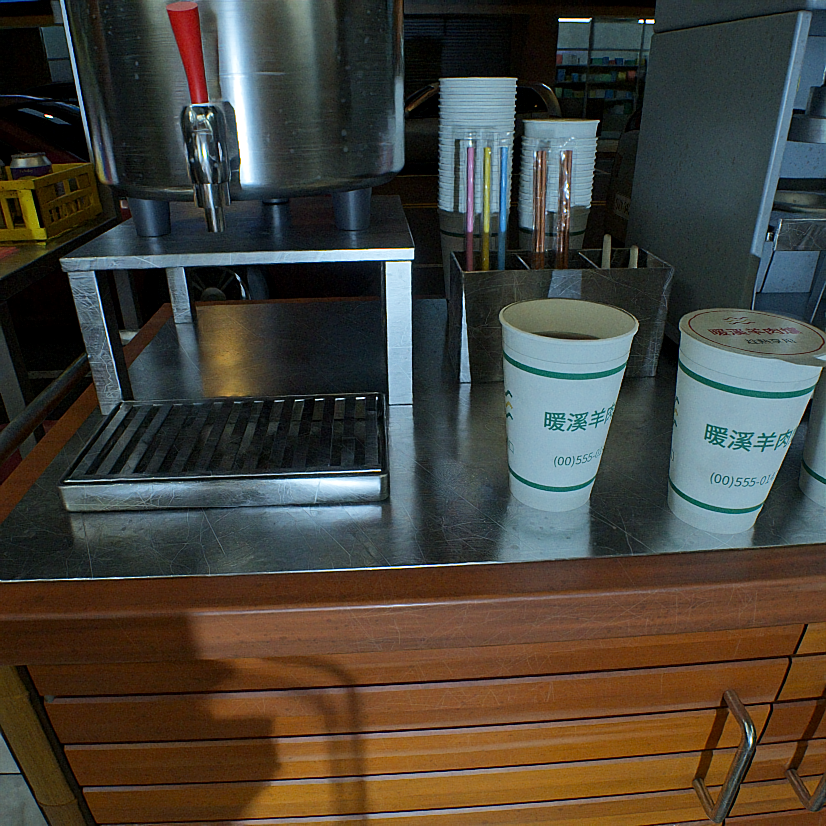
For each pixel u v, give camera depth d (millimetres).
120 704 436
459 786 499
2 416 2913
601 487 481
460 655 430
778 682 466
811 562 404
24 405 868
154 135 491
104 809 490
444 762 484
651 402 607
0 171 991
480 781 498
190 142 423
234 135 480
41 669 416
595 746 486
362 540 428
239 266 3490
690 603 394
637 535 429
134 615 373
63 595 385
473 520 447
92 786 481
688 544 419
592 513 452
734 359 366
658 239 733
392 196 783
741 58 547
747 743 438
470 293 608
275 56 468
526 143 741
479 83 681
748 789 530
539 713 464
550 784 505
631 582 391
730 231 581
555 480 439
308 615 379
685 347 399
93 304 546
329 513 456
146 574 399
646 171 755
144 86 475
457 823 523
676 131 675
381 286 820
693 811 539
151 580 397
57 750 455
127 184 524
